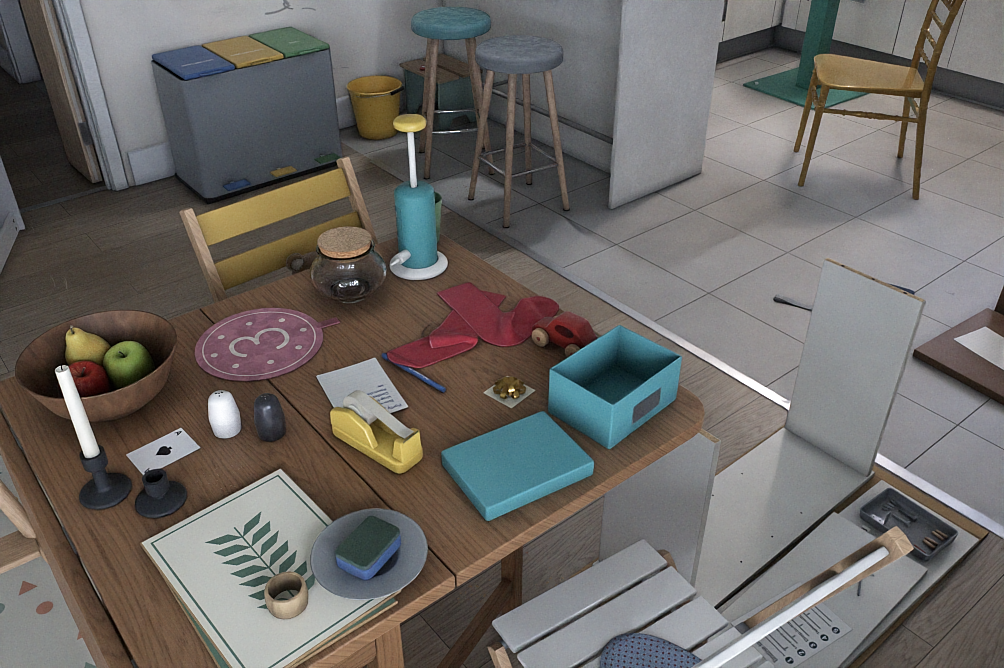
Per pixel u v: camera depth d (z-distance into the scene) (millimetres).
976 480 2299
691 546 1760
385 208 3613
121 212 3597
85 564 1134
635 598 1433
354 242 1591
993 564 2070
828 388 2271
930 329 2871
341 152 3961
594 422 1304
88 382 1336
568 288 3092
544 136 4137
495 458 1255
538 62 3153
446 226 3480
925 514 2147
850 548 2063
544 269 3201
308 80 3692
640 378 1442
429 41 3729
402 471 1261
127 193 3743
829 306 2175
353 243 1588
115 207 3635
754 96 4669
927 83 3449
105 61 3515
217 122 3520
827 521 2134
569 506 1217
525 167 3939
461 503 1218
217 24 3732
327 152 3906
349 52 4187
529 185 3785
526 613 1410
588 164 3961
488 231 3436
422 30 3529
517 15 3978
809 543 2077
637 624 1392
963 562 2075
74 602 1198
